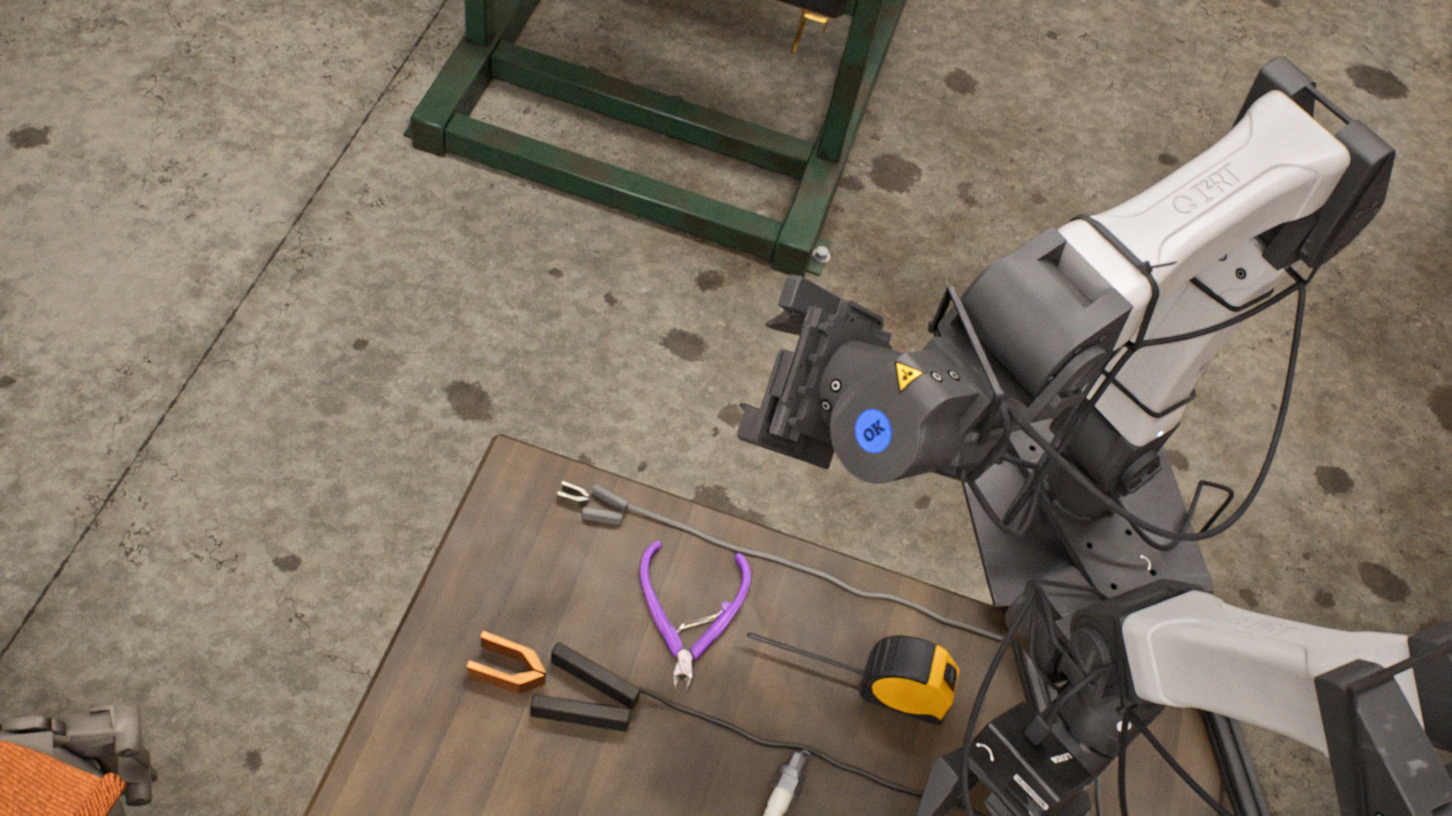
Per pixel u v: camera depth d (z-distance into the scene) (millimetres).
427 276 2278
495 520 1148
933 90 2695
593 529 1156
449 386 2167
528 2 2605
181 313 2172
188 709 1833
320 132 2418
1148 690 868
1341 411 2391
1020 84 2740
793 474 2166
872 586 1163
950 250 2471
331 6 2592
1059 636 967
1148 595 909
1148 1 2941
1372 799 686
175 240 2248
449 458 2096
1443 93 2908
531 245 2344
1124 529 1186
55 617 1876
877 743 1087
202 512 1991
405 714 1048
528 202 2396
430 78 2526
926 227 2493
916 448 740
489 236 2342
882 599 1158
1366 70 2915
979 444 783
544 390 2187
